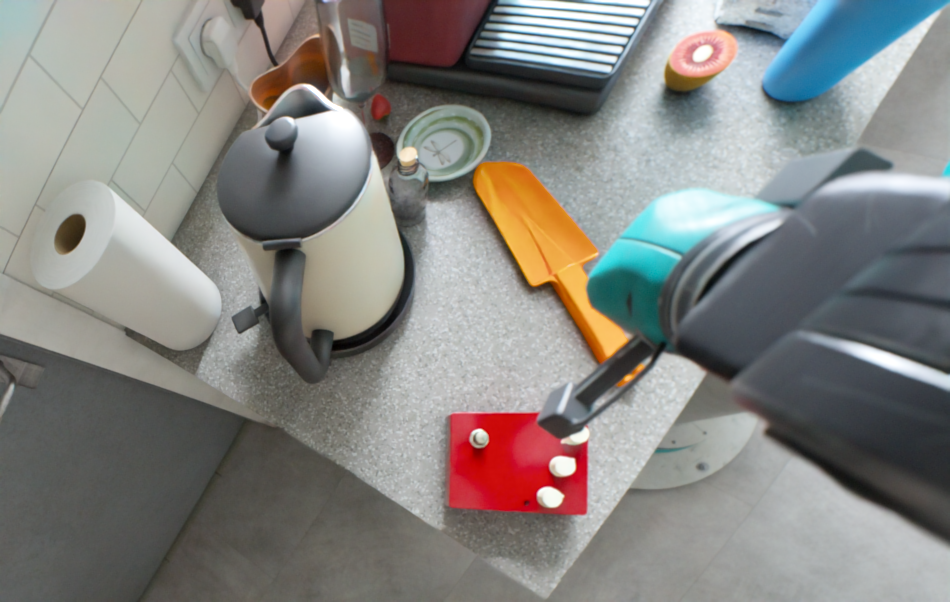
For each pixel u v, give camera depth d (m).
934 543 0.622
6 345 0.589
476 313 0.388
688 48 0.276
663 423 0.305
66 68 0.342
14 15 0.287
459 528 0.386
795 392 0.069
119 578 1.376
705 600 0.814
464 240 0.395
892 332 0.057
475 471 0.353
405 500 0.414
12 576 0.904
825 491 0.715
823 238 0.085
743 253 0.108
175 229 0.574
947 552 0.611
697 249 0.122
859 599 0.674
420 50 0.371
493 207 0.372
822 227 0.085
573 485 0.312
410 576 1.173
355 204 0.255
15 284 0.431
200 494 1.524
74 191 0.364
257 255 0.312
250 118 0.530
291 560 1.361
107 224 0.339
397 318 0.407
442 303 0.405
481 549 0.374
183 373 0.793
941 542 0.056
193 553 1.544
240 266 0.526
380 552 1.223
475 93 0.390
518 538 0.359
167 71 0.418
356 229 0.275
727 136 0.283
